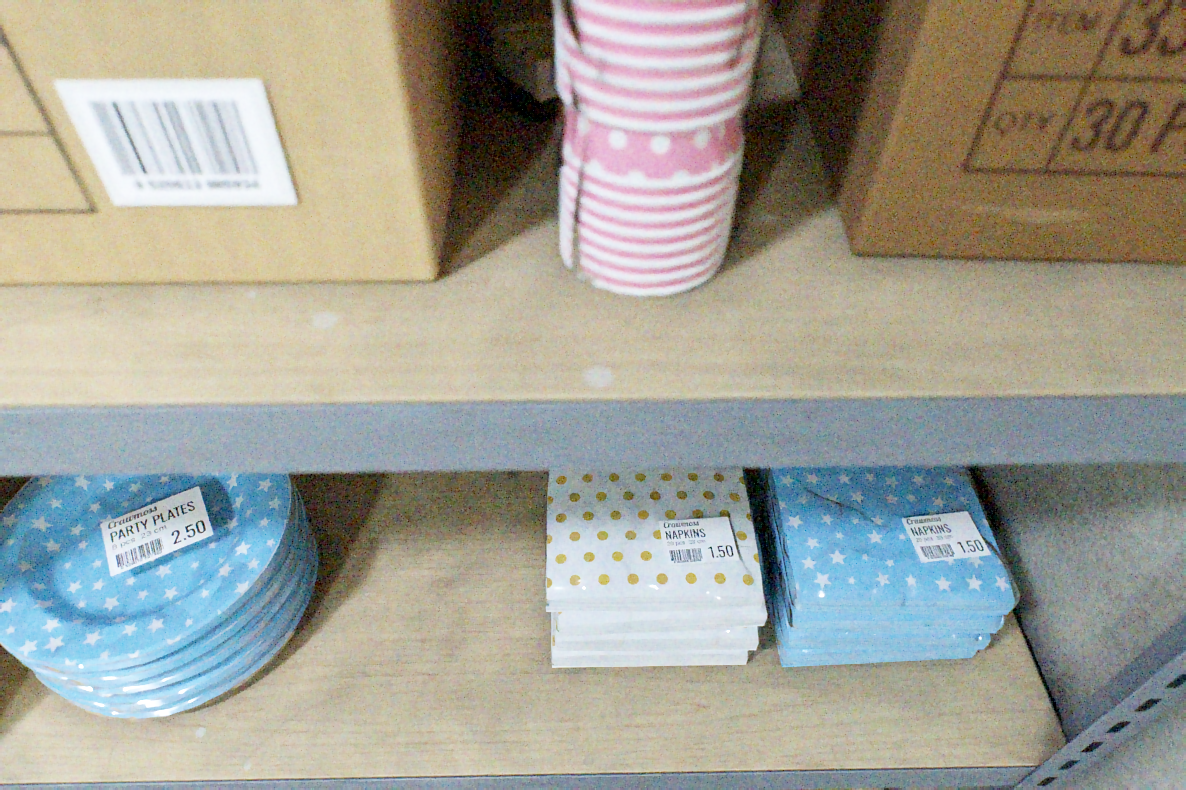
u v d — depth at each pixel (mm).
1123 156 316
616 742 626
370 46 269
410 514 771
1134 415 310
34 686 654
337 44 268
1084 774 630
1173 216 336
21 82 275
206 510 659
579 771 611
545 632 688
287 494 648
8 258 330
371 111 286
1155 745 553
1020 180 326
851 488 651
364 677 661
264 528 626
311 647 678
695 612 612
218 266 335
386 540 751
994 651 678
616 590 591
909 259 358
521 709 643
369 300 337
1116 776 593
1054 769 609
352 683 657
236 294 340
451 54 392
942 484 655
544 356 315
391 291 342
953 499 644
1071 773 617
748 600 593
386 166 302
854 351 318
